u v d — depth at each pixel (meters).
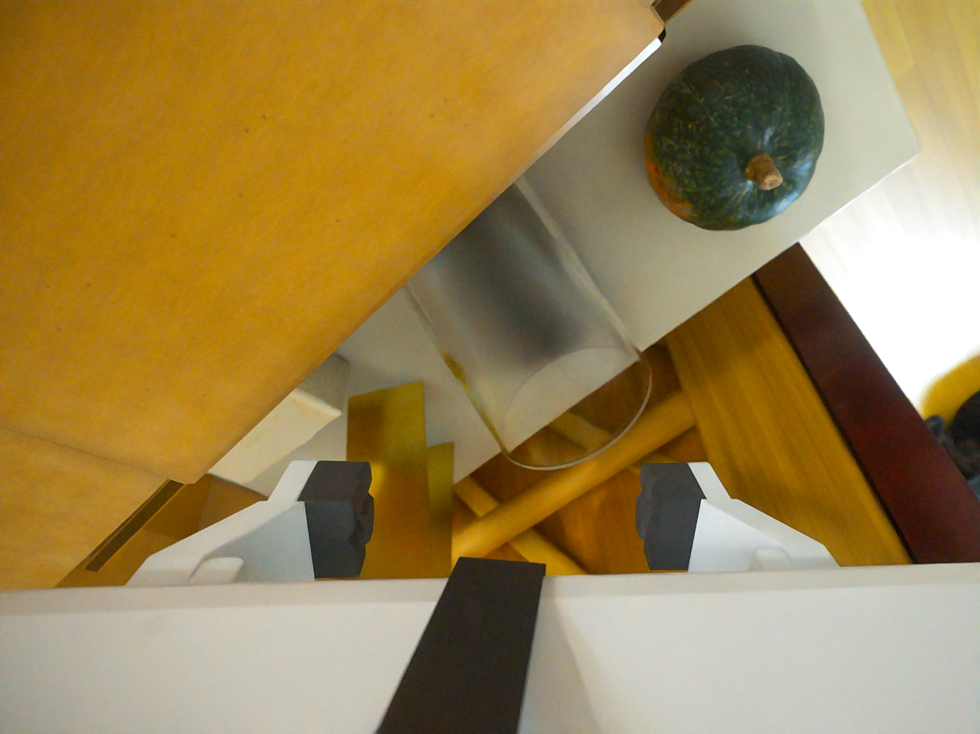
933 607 0.084
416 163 0.098
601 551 0.451
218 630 0.069
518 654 0.064
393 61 0.087
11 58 0.080
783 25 0.245
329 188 0.098
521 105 0.094
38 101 0.083
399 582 0.080
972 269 1.408
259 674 0.065
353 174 0.097
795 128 0.227
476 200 0.105
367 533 0.126
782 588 0.085
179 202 0.096
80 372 0.115
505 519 0.459
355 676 0.066
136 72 0.083
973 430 1.763
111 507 0.145
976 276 1.428
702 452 0.432
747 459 0.339
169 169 0.092
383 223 0.104
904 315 1.483
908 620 0.081
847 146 0.290
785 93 0.221
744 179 0.237
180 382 0.121
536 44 0.088
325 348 0.122
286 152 0.093
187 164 0.092
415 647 0.064
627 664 0.071
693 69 0.228
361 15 0.082
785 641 0.076
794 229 0.320
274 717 0.061
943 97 1.081
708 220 0.252
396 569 0.292
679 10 0.099
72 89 0.083
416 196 0.102
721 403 0.368
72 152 0.088
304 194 0.098
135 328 0.111
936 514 0.263
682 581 0.085
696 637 0.075
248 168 0.094
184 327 0.112
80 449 0.130
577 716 0.064
